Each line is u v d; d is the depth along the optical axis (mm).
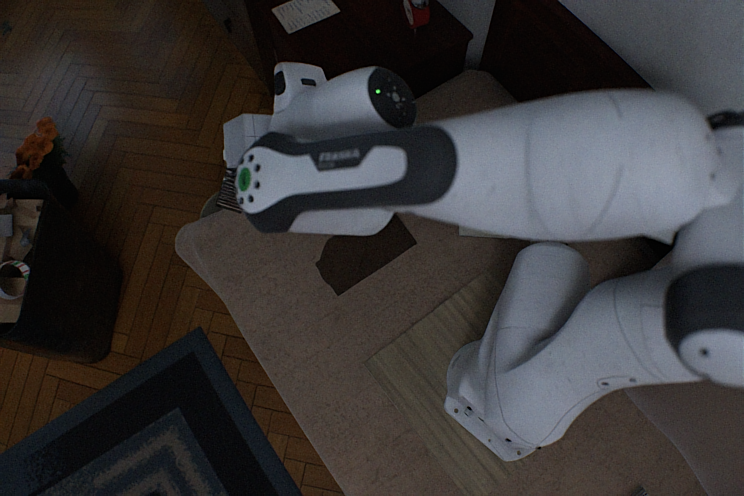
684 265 322
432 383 943
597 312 493
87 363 1465
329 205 448
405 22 1298
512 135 369
